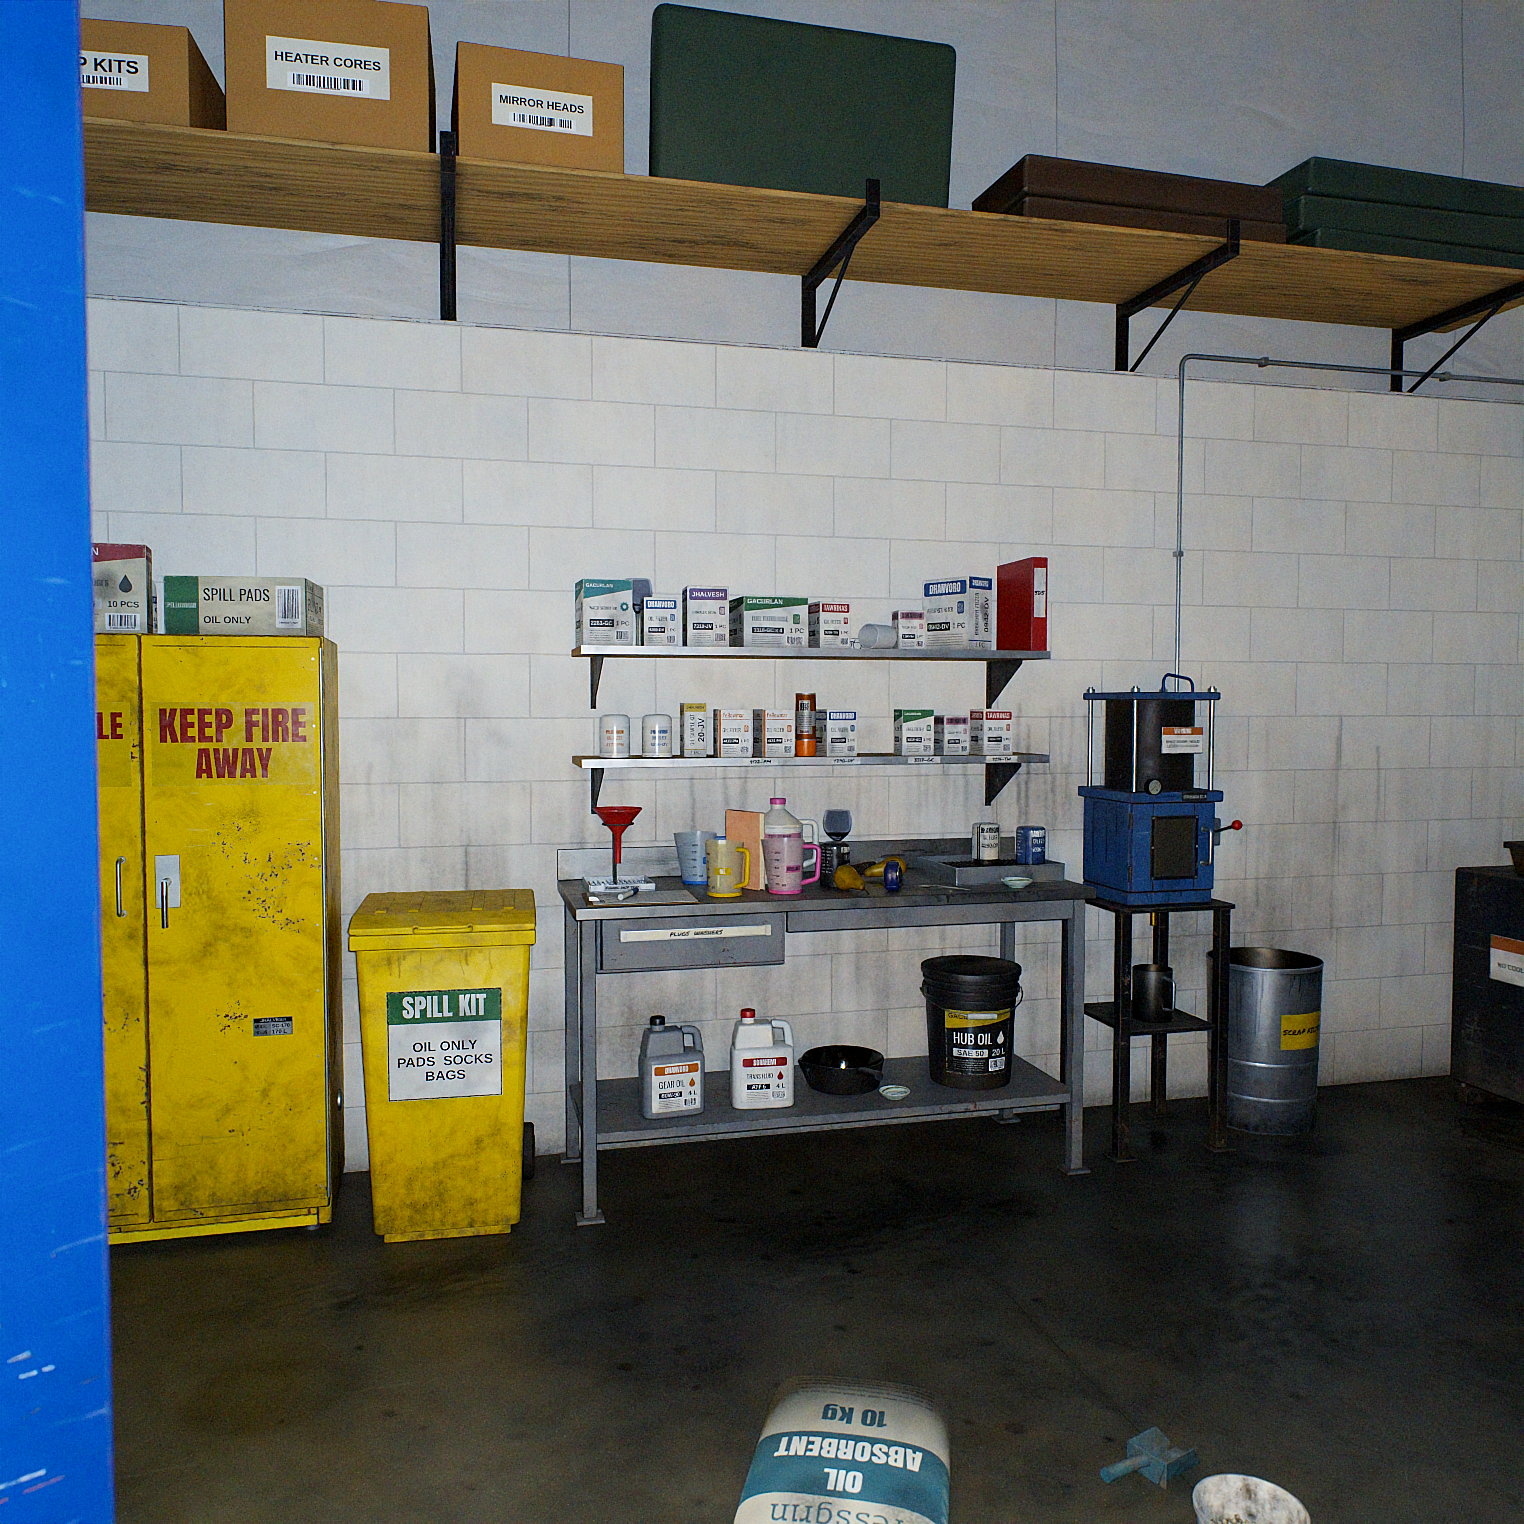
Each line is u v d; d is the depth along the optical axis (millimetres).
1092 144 4456
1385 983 4752
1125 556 4398
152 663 3174
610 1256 3245
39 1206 1161
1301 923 4646
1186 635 4473
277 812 3264
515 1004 3318
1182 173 4540
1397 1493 2271
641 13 4040
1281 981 4113
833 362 4102
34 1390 1162
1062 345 4482
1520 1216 3502
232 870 3243
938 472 4210
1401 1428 2476
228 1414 2522
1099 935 4438
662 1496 2262
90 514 1182
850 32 3713
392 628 3792
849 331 4273
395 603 3791
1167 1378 2659
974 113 4340
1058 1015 4412
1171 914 4507
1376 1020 4749
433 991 3272
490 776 3884
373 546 3768
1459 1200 3615
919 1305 2981
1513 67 4891
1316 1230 3408
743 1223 3452
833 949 4191
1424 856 4771
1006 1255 3252
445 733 3844
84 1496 1201
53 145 1145
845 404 4118
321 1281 3104
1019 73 4378
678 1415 2519
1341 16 4682
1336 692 4640
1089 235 3795
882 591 4179
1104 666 4397
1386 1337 2832
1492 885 4392
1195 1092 4565
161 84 3159
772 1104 3674
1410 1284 3091
